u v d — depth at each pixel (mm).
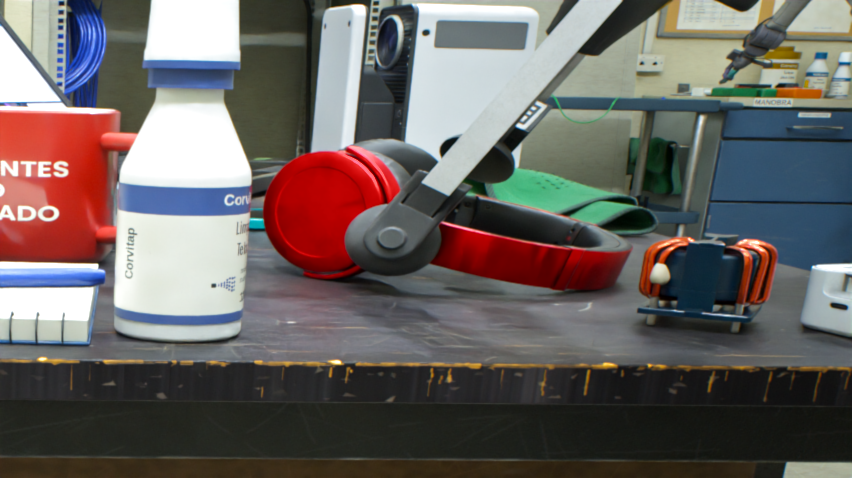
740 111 3221
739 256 508
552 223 696
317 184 624
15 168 633
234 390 448
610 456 505
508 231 710
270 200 646
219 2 441
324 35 1000
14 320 463
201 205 454
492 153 699
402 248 574
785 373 454
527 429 500
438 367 448
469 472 660
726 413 501
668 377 453
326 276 630
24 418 491
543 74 531
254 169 1166
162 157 454
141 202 459
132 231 466
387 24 978
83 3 2211
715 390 455
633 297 598
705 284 510
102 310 538
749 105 3213
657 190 3489
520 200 900
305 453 500
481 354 463
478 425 499
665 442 504
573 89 3501
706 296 511
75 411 491
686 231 3411
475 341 487
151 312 469
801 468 2576
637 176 3416
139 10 2635
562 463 660
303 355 456
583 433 501
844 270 511
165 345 468
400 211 573
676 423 501
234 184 458
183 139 452
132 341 474
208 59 445
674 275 519
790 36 3607
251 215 866
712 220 3310
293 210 637
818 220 3321
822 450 507
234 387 448
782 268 707
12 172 634
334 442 499
